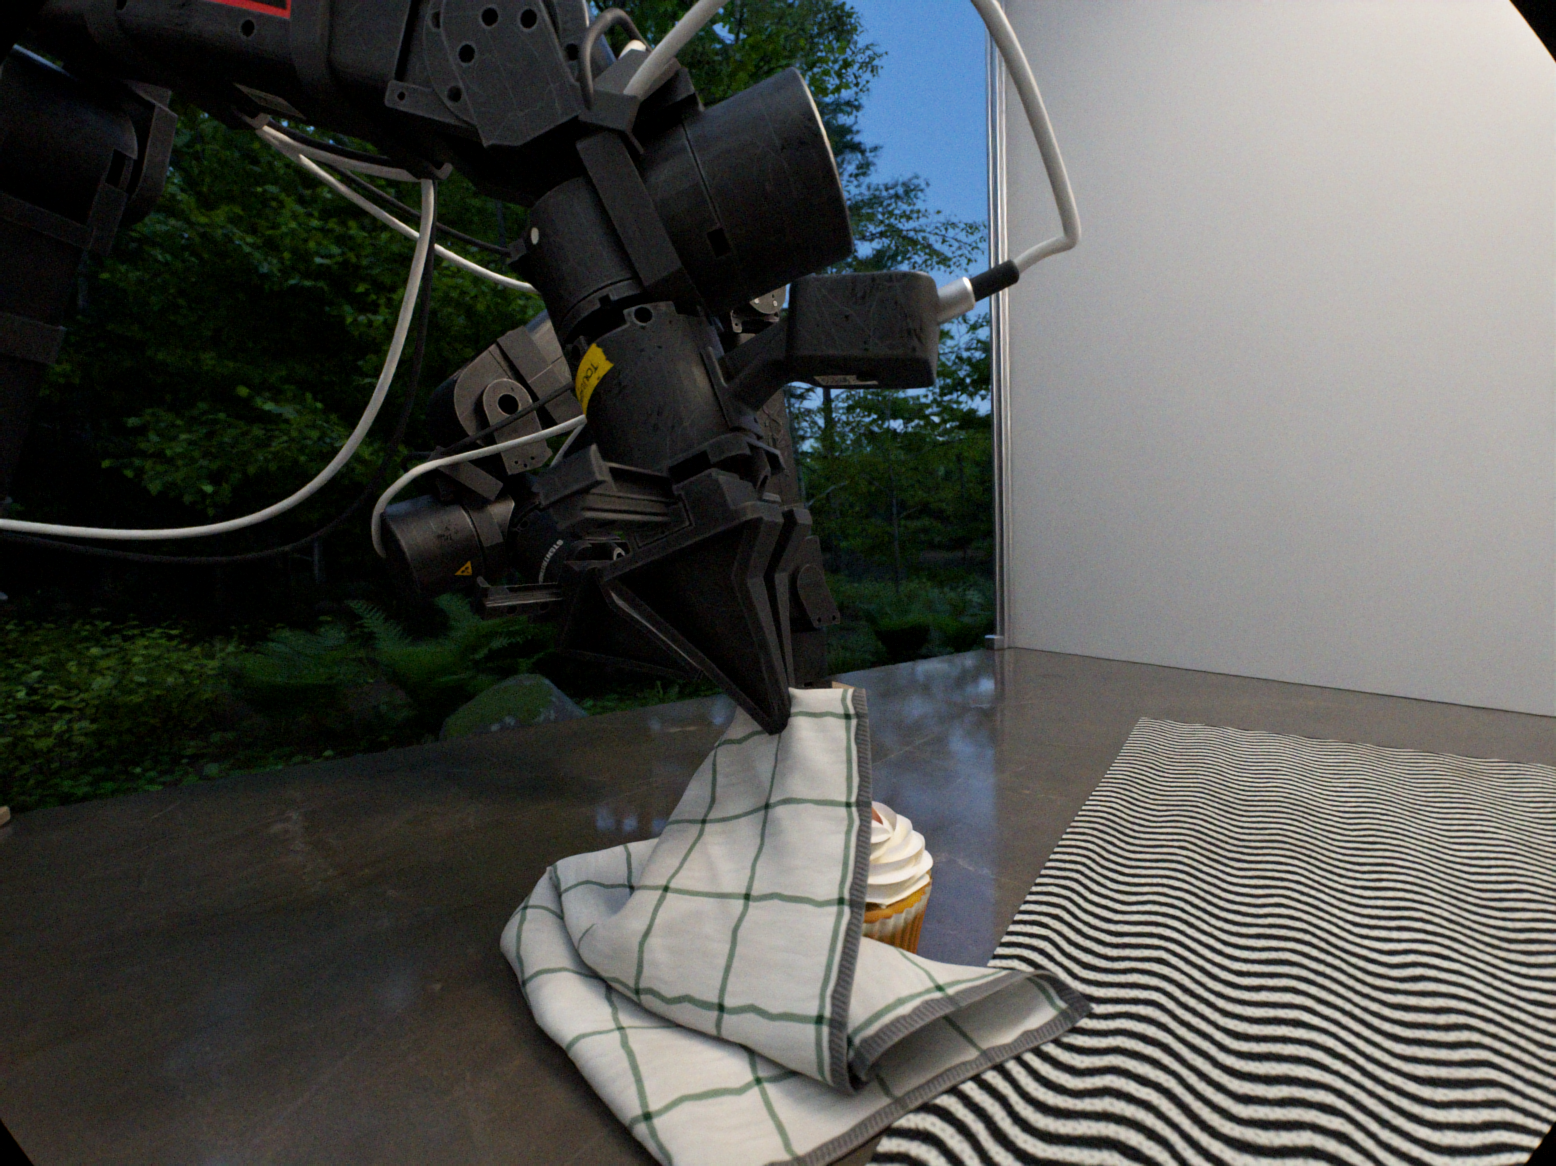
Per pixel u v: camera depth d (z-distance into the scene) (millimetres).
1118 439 736
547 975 200
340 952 235
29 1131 158
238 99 270
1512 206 474
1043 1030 183
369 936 245
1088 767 403
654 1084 162
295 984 218
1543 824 302
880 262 17198
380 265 6412
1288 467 601
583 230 212
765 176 202
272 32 226
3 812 363
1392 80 524
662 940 195
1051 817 332
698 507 196
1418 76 511
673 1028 186
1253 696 564
